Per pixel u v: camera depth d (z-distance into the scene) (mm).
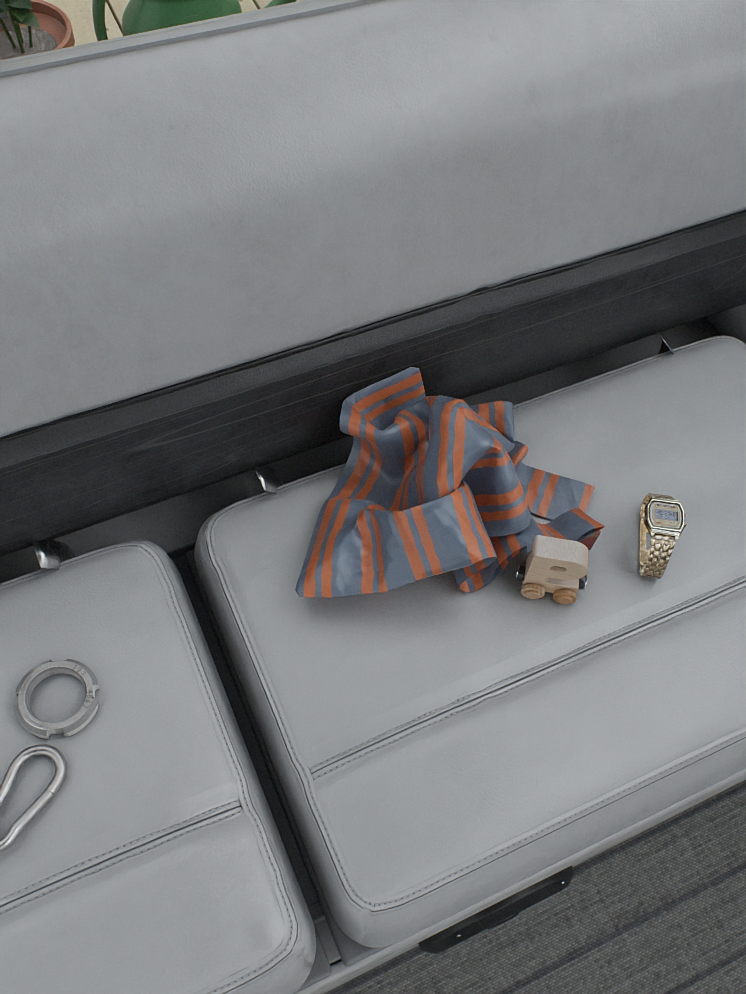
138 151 594
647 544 799
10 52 1543
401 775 691
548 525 785
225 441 772
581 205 757
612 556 793
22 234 583
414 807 681
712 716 734
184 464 769
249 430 775
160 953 622
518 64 668
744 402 887
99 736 686
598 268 834
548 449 843
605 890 1086
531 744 708
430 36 649
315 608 752
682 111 734
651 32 698
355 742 707
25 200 578
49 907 628
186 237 626
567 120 697
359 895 659
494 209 721
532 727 714
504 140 684
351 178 650
